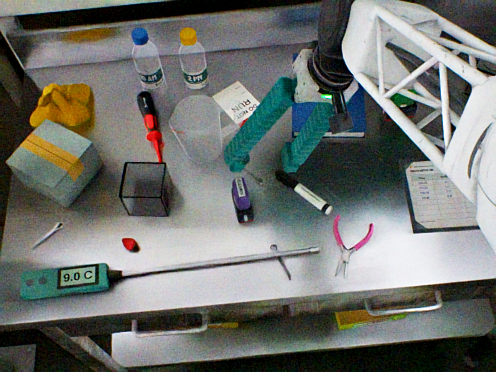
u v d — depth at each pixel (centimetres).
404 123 48.5
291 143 106.0
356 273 102.9
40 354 190.8
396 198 109.5
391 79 59.4
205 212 109.9
